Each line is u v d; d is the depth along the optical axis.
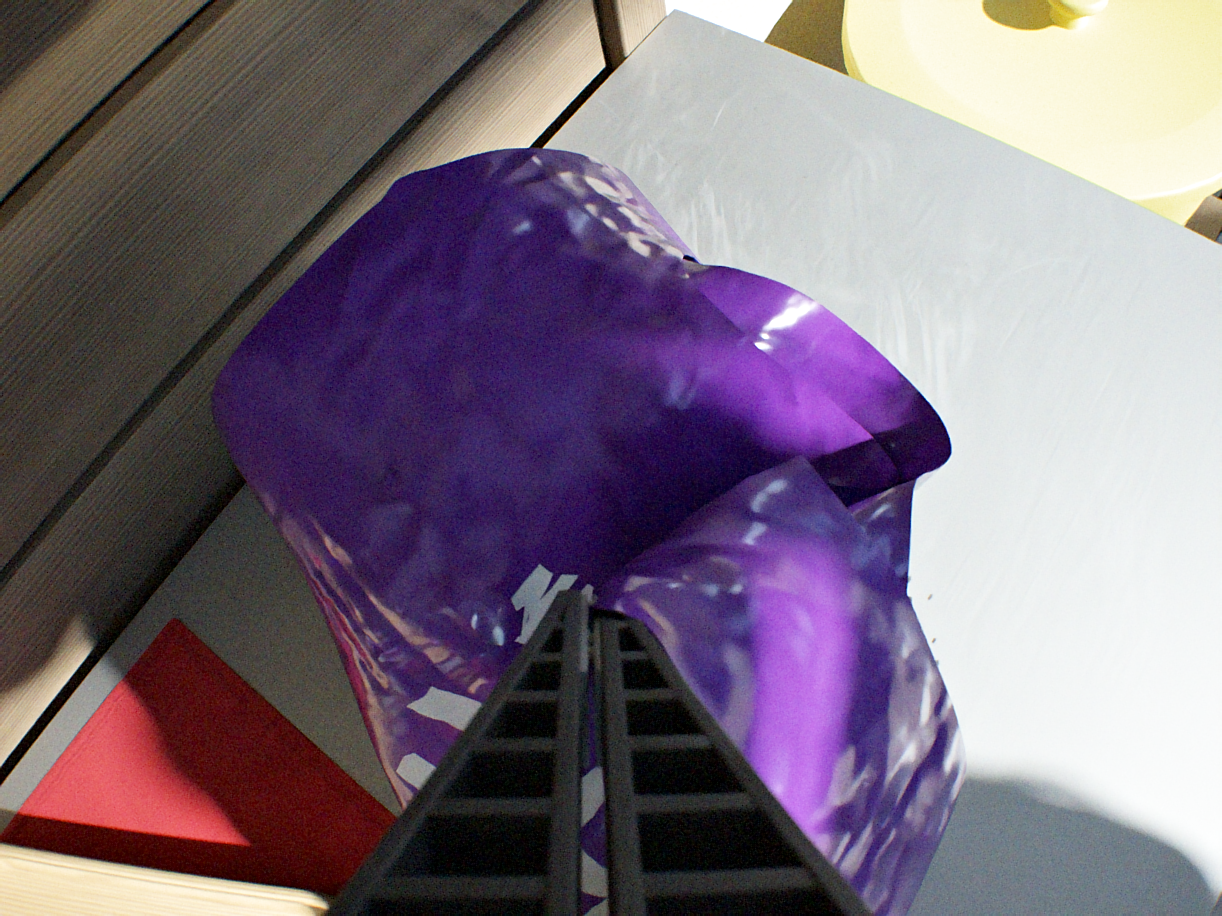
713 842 0.089
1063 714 0.358
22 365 0.335
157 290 0.372
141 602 0.459
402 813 0.087
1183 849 0.330
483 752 0.101
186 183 0.356
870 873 0.178
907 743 0.187
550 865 0.079
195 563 0.442
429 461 0.219
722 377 0.218
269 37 0.351
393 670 0.243
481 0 0.436
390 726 0.257
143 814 0.394
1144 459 0.394
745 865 0.090
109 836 0.392
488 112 0.487
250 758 0.398
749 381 0.223
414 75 0.428
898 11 0.709
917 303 0.442
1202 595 0.367
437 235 0.233
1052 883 0.333
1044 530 0.389
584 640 0.137
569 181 0.260
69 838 0.394
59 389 0.355
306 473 0.228
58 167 0.309
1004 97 0.659
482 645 0.230
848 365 0.242
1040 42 0.674
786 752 0.160
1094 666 0.363
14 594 0.385
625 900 0.074
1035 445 0.405
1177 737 0.347
